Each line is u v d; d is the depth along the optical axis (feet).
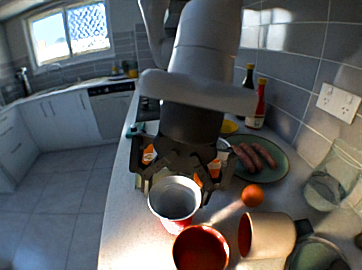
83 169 5.141
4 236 2.321
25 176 4.535
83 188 4.364
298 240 0.669
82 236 2.988
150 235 0.803
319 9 0.762
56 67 5.588
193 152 0.581
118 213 0.926
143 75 0.313
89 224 3.311
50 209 3.503
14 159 4.062
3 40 3.771
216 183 0.643
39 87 5.839
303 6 0.897
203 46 0.383
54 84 6.026
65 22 4.741
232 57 0.432
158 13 0.900
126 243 0.749
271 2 1.245
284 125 1.568
